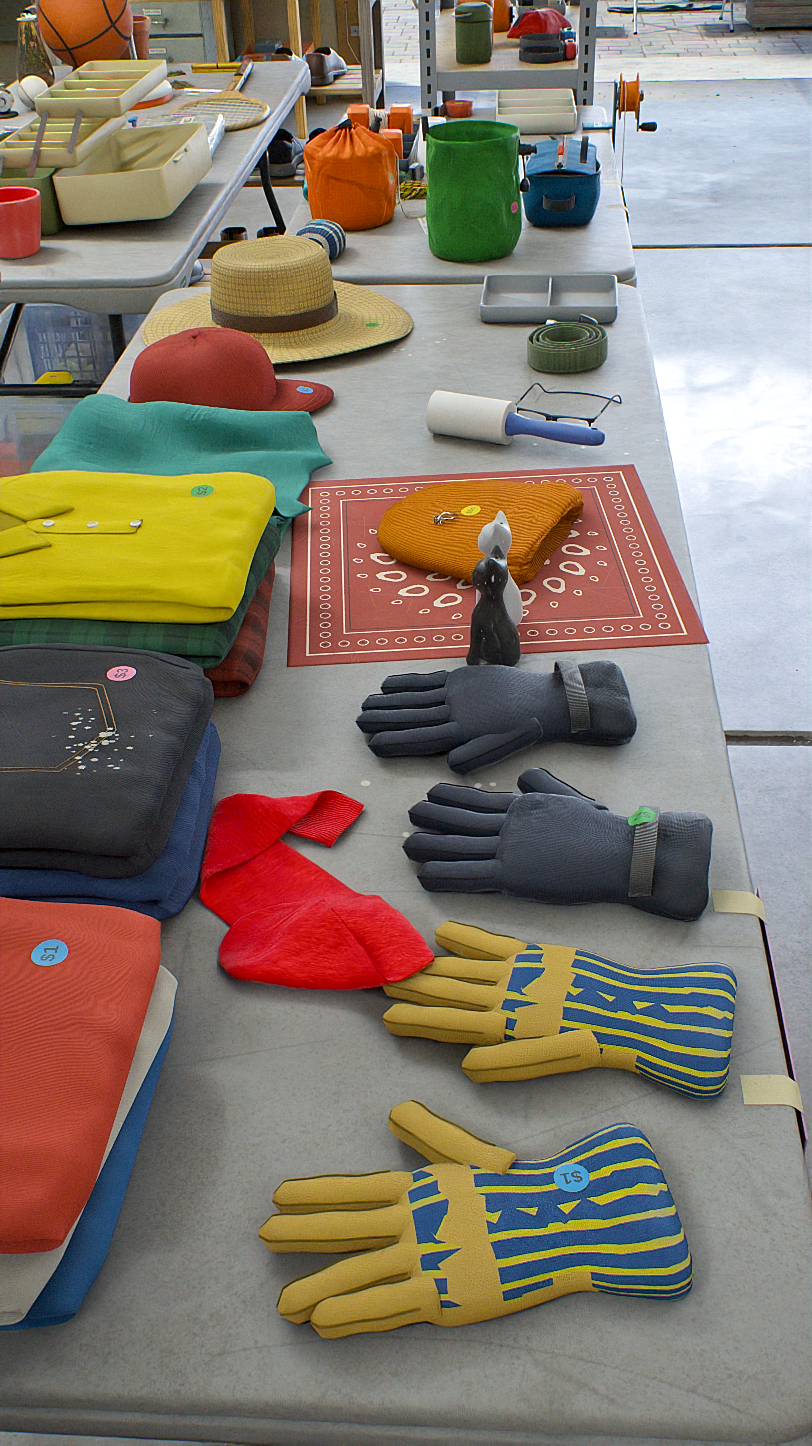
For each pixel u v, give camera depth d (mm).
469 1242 786
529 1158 862
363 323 2058
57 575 1248
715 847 1094
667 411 3632
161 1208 841
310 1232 801
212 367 1746
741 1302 779
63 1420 759
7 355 2602
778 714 2516
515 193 2276
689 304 4290
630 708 1201
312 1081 917
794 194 5234
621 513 1559
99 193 2449
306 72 3714
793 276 4472
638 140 5984
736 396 3698
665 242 4805
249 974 982
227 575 1244
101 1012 849
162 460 1660
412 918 1040
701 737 1212
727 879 1063
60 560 1267
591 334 1924
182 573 1247
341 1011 966
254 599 1362
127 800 989
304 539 1533
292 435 1677
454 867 1049
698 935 1015
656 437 1722
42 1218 741
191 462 1664
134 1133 866
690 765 1181
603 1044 911
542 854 1039
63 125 2594
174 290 2240
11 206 2341
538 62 3286
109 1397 750
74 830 975
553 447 1708
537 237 2409
